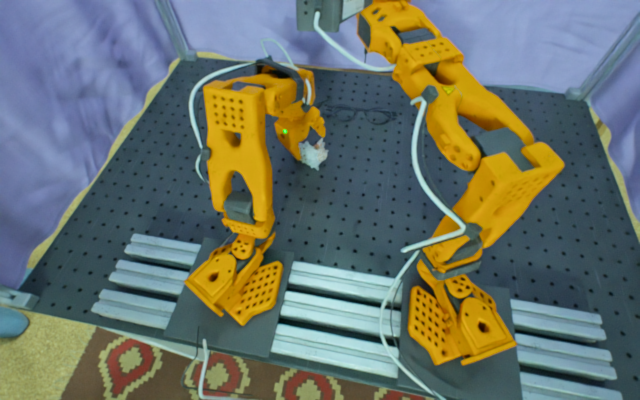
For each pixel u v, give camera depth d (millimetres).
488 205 233
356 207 534
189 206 542
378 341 422
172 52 751
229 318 406
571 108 651
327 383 1017
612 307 439
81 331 1121
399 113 655
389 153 596
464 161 244
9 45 422
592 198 534
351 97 683
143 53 663
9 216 452
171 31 709
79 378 1039
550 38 604
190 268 475
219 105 283
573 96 657
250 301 400
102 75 573
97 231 519
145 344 1090
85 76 546
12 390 1028
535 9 564
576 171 565
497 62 652
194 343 425
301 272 449
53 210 519
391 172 572
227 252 393
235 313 393
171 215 533
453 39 632
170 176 577
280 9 652
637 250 483
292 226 522
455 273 341
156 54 691
